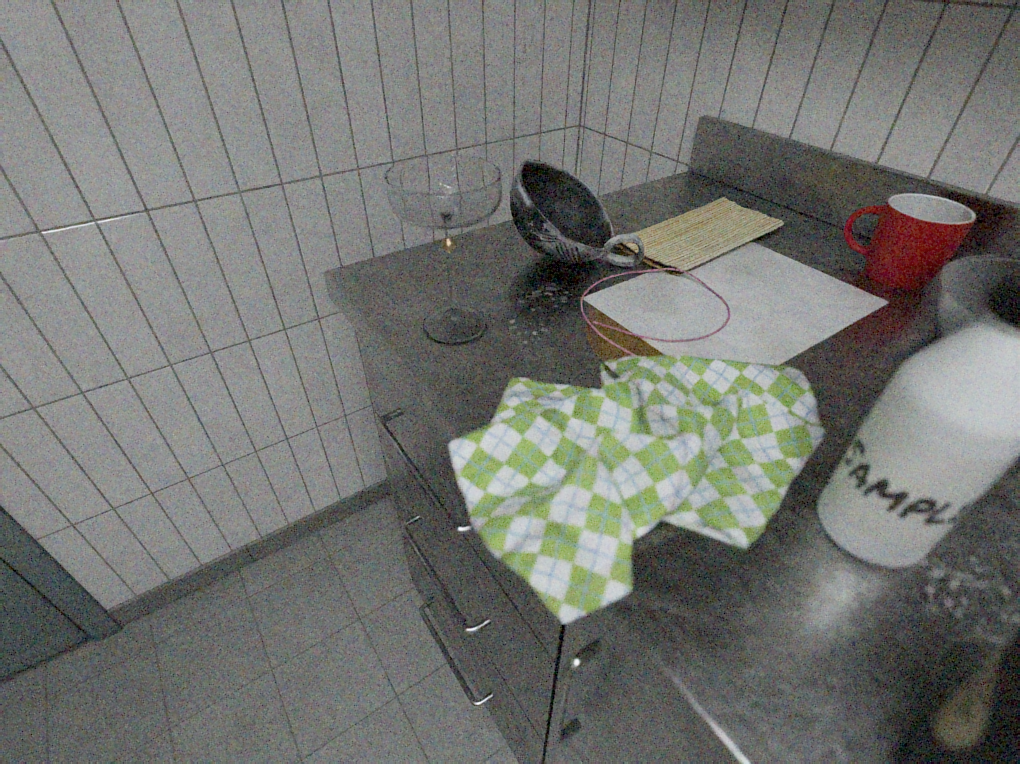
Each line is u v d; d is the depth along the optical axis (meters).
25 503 0.951
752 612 0.344
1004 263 0.573
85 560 1.079
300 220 0.954
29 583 1.044
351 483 1.394
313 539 1.397
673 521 0.395
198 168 0.824
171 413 1.013
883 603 0.349
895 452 0.320
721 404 0.430
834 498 0.374
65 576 1.058
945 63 0.642
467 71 0.978
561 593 0.364
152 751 1.036
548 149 1.173
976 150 0.647
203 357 0.989
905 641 0.331
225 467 1.148
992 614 0.344
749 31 0.814
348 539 1.397
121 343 0.897
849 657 0.323
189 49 0.741
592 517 0.365
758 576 0.363
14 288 0.776
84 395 0.909
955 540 0.386
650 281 0.663
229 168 0.847
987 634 0.334
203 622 1.228
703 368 0.495
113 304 0.859
